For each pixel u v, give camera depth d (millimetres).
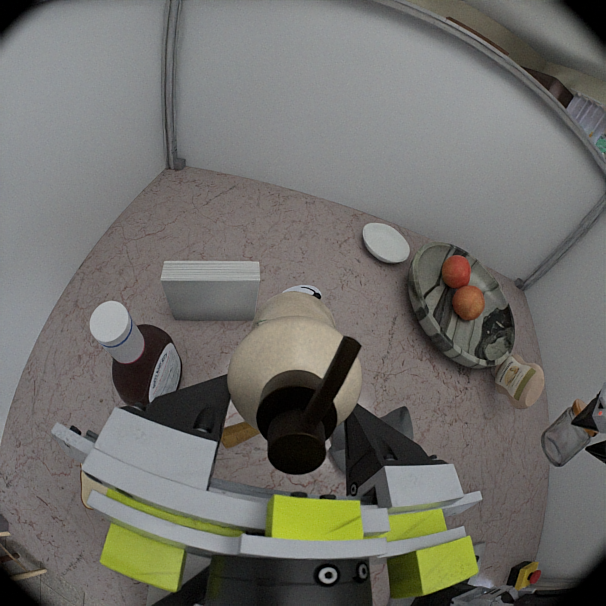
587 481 250
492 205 587
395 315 563
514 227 611
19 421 258
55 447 268
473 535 312
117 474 58
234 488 84
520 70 254
